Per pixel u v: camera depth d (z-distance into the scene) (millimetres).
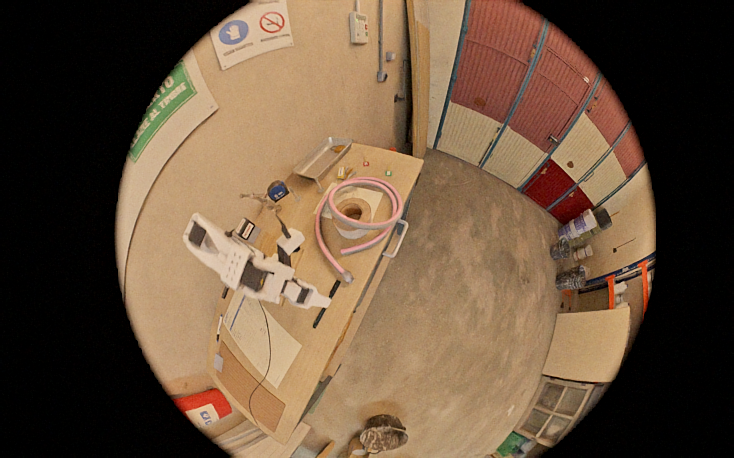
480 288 1140
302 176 447
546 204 1479
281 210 415
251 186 346
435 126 1554
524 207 1542
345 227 336
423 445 410
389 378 837
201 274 214
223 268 107
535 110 662
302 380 219
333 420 583
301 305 207
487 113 1058
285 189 417
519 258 1245
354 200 366
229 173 248
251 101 187
